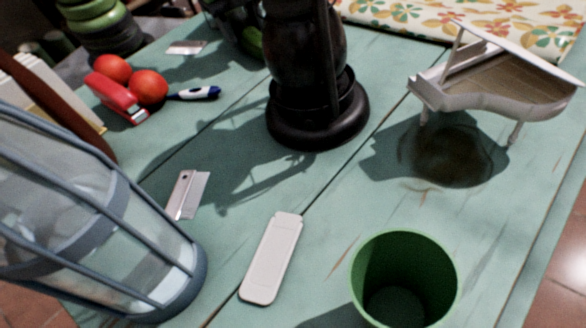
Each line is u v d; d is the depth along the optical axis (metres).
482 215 0.345
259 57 0.540
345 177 0.396
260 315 0.314
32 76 0.356
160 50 0.633
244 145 0.450
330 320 0.304
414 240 0.237
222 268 0.348
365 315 0.201
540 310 0.965
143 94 0.490
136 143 0.482
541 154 0.380
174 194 0.411
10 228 0.177
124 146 0.482
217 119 0.489
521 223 0.335
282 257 0.339
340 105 0.404
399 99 0.465
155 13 2.224
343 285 0.321
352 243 0.346
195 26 0.672
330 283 0.324
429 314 0.274
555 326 0.937
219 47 0.610
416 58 0.514
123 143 0.486
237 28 0.556
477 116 0.427
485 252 0.322
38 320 1.147
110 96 0.474
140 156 0.464
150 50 0.638
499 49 0.368
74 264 0.211
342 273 0.328
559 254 1.052
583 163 0.395
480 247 0.326
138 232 0.242
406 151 0.408
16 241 0.179
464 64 0.360
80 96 0.575
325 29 0.282
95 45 0.740
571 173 0.389
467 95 0.333
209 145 0.459
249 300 0.318
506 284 0.302
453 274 0.214
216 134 0.470
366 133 0.434
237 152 0.444
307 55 0.338
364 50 0.544
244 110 0.493
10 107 0.179
